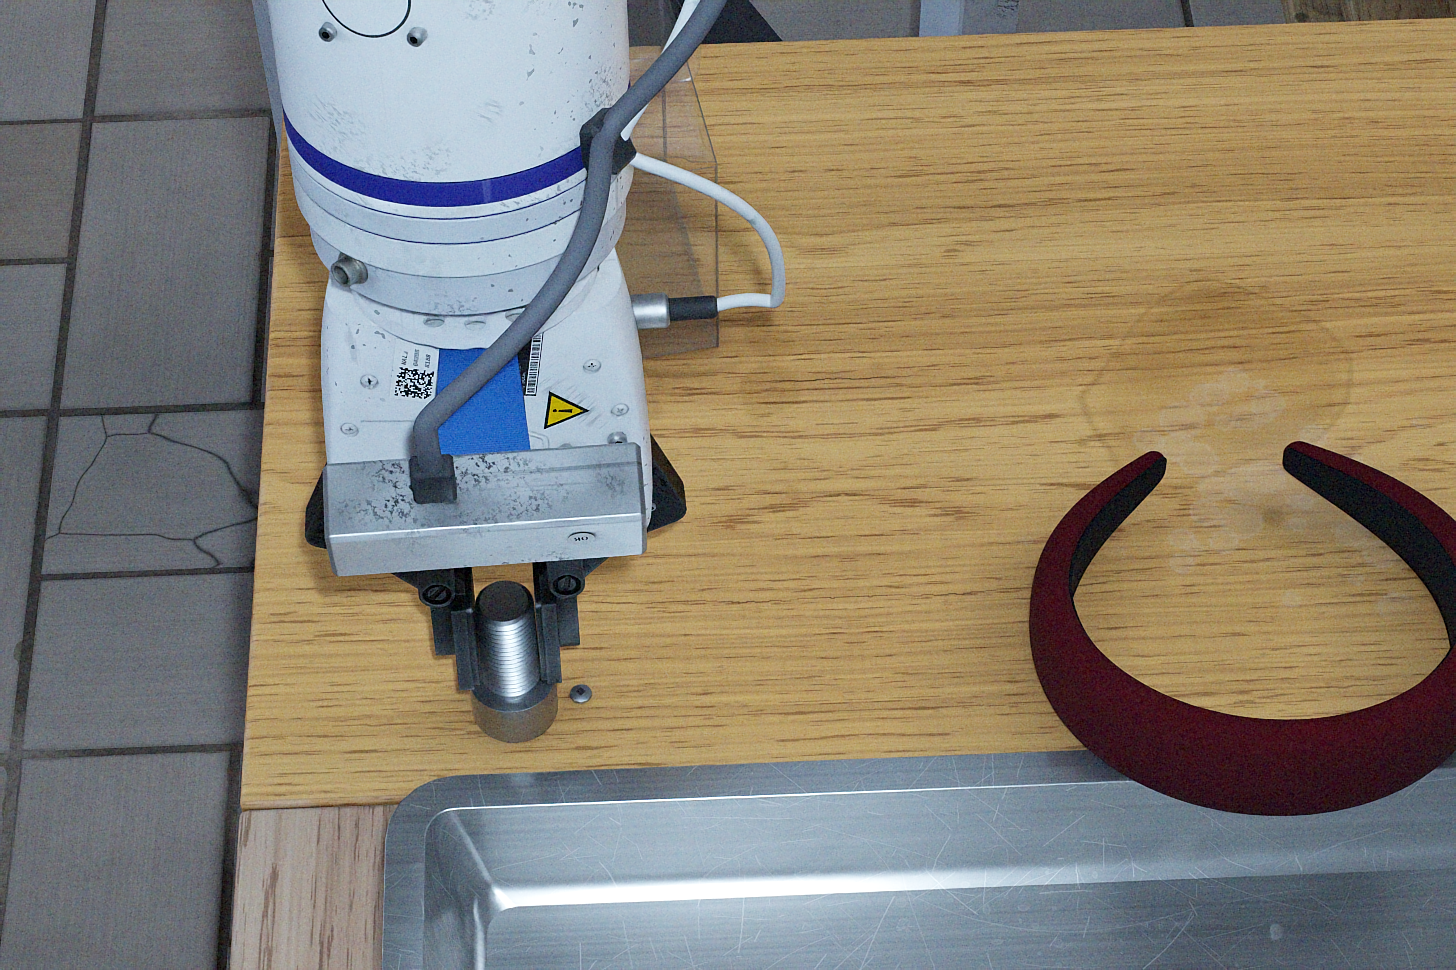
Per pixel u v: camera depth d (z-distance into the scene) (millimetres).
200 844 1681
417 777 1037
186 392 1876
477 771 1038
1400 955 1030
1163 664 1063
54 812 1694
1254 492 1109
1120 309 1162
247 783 1036
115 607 1778
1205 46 1247
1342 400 1134
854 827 1037
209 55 2052
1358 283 1169
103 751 1721
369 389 904
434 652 1068
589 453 850
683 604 1080
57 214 1965
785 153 1212
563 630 1007
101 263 1940
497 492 844
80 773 1710
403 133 815
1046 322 1158
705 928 1038
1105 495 1076
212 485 1832
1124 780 1030
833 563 1090
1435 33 1251
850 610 1078
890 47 1247
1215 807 1012
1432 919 1038
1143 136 1216
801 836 1038
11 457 1846
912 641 1070
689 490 1110
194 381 1881
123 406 1871
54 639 1765
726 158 1210
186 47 2057
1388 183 1200
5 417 1867
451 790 1029
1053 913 1040
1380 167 1205
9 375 1884
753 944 1034
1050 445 1122
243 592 1784
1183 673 1061
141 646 1761
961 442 1123
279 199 1199
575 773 1033
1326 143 1214
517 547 850
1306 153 1210
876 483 1112
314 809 1030
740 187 1201
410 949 993
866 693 1057
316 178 846
